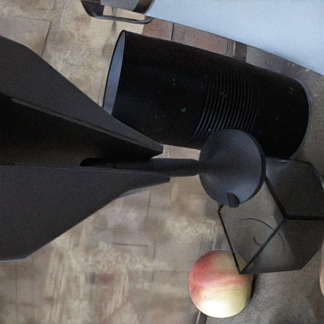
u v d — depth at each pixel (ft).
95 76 1.331
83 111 0.306
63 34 1.271
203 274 1.122
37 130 0.291
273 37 0.597
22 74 0.248
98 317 1.409
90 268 1.374
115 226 1.407
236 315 1.263
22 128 0.280
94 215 1.383
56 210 0.241
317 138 0.972
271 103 0.937
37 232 0.218
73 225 0.252
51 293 1.320
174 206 1.490
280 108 0.950
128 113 0.836
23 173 0.223
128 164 0.394
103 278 1.407
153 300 1.482
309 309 0.875
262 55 1.329
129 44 0.809
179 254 1.517
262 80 0.943
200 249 1.560
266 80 0.952
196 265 1.183
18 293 1.283
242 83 0.906
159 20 1.405
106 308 1.420
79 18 1.287
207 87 0.866
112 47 1.353
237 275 1.094
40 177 0.237
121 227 1.416
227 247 1.436
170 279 1.512
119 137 0.347
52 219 0.234
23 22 1.204
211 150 0.580
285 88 0.973
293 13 0.541
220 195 0.588
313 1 0.530
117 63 1.066
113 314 1.432
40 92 0.262
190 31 1.455
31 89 0.253
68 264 1.341
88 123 0.308
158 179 0.385
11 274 1.255
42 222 0.225
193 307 1.575
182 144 0.978
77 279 1.373
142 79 0.806
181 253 1.520
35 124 0.279
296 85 1.014
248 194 0.558
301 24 0.560
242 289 1.100
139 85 0.807
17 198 0.212
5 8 1.173
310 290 0.893
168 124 0.883
